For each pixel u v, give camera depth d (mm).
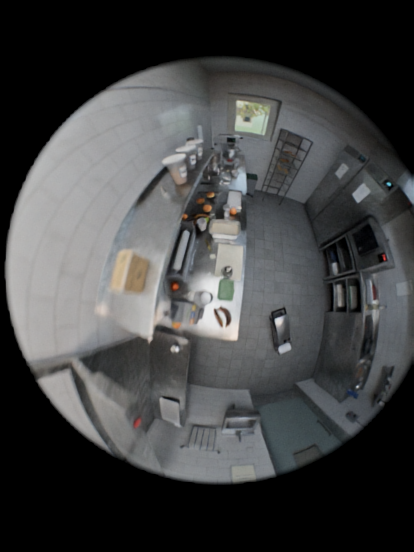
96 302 273
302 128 589
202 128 736
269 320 1540
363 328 590
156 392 493
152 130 252
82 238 197
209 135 1034
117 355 315
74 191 107
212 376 1292
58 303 108
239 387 1213
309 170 1341
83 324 195
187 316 623
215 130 1028
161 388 512
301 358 1300
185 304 633
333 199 1142
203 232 935
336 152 638
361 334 579
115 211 318
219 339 1481
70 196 101
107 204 265
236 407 751
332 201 1183
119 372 286
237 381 1254
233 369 1328
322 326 1437
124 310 299
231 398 990
